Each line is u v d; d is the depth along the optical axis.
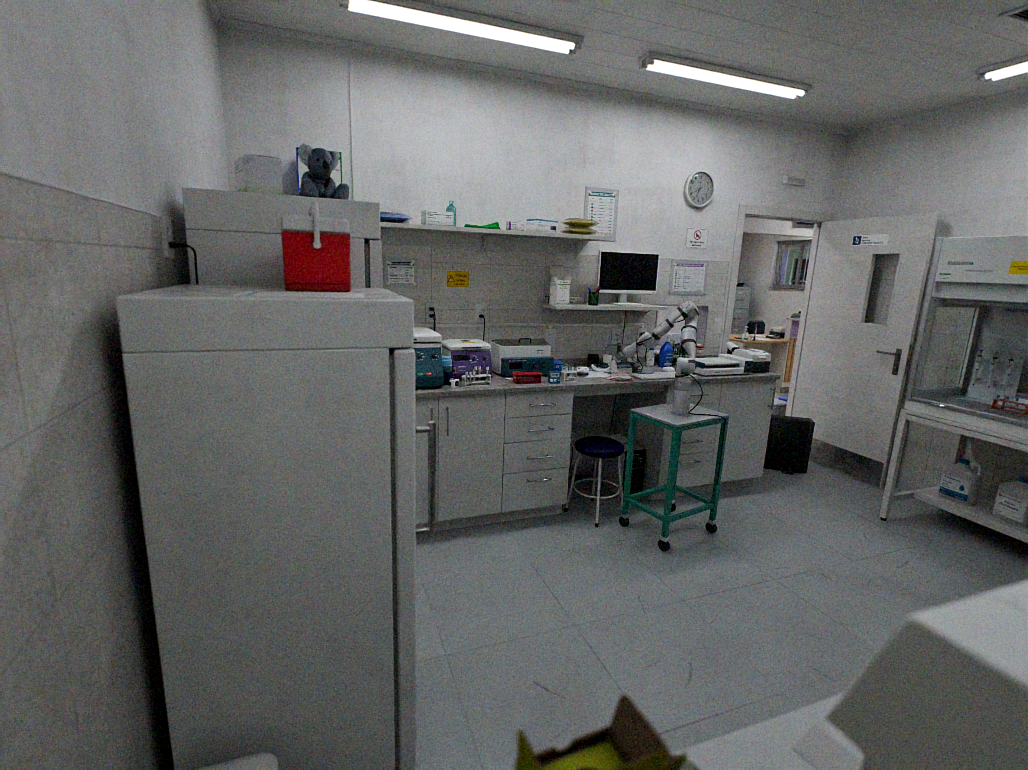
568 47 2.748
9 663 0.747
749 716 1.907
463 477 3.059
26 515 0.806
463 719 1.850
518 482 3.196
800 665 2.167
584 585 2.662
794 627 2.402
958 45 2.687
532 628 2.330
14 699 0.755
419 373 2.865
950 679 0.415
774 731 0.800
